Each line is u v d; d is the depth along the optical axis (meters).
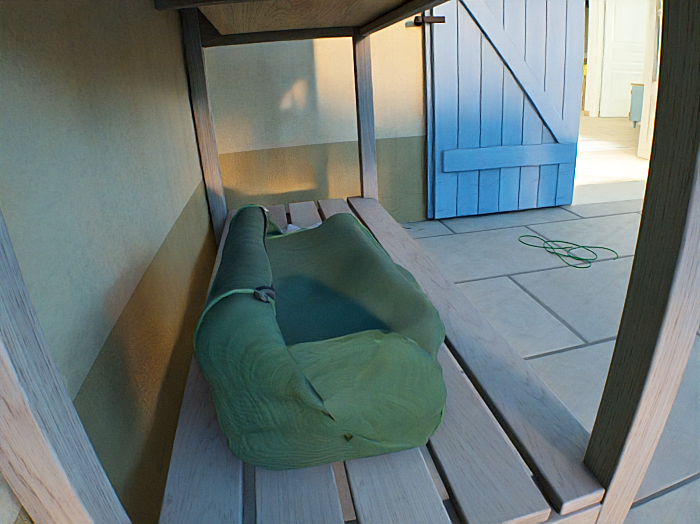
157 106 0.784
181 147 0.975
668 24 0.241
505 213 1.936
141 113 0.676
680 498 0.575
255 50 1.529
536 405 0.477
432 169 1.796
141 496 0.460
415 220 1.899
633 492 0.369
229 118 1.601
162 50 0.854
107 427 0.412
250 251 0.431
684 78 0.239
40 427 0.223
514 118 1.752
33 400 0.221
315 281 0.532
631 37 5.503
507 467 0.401
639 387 0.315
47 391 0.238
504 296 1.232
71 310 0.379
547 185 1.897
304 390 0.347
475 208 1.870
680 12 0.229
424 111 1.731
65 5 0.403
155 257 0.677
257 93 1.587
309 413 0.375
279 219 1.189
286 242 0.605
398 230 1.050
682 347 0.301
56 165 0.378
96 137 0.482
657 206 0.281
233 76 1.548
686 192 0.254
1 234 0.213
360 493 0.388
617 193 2.146
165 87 0.861
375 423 0.395
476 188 1.836
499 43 1.606
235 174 1.682
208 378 0.347
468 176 1.808
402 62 1.643
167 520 0.363
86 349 0.398
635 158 3.027
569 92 1.754
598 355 0.943
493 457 0.415
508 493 0.373
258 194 1.729
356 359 0.363
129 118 0.612
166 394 0.630
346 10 0.855
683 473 0.616
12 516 0.236
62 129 0.394
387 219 1.133
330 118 1.673
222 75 1.539
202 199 1.184
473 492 0.379
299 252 0.581
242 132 1.630
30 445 0.225
